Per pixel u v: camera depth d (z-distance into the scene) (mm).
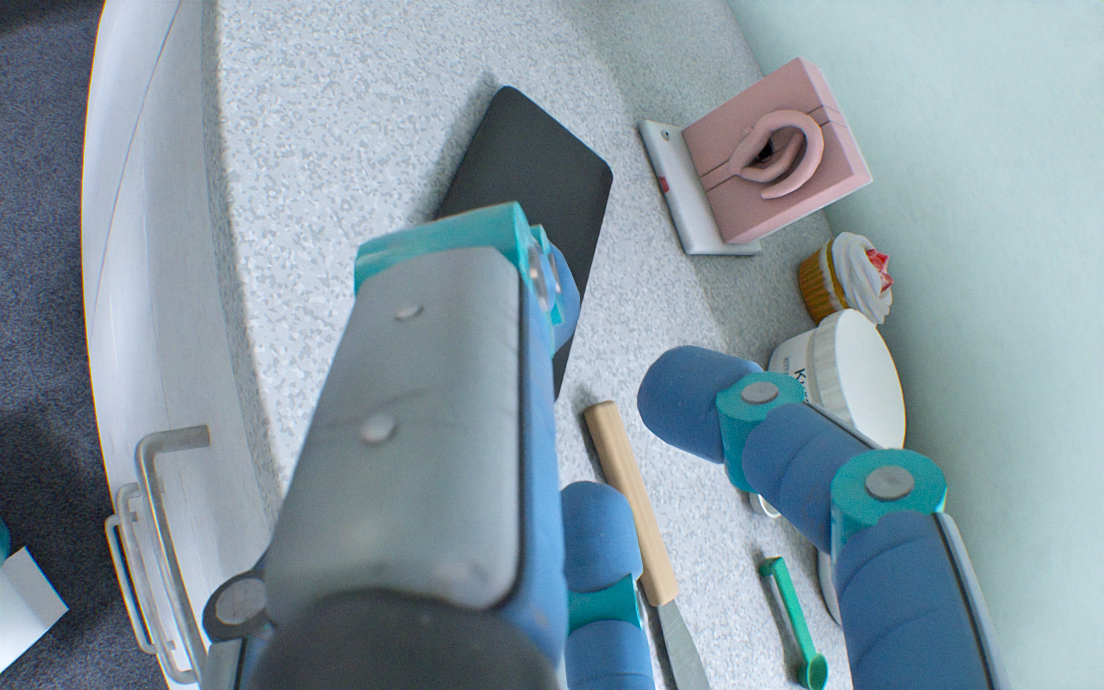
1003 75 391
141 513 516
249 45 226
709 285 368
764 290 408
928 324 467
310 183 228
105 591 780
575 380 281
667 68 425
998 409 429
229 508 270
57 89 913
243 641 74
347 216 234
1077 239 368
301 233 220
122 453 567
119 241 470
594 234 304
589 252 297
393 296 50
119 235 469
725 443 101
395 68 271
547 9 360
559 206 293
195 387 291
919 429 478
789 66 333
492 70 311
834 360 336
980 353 437
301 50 242
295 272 214
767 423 93
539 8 355
